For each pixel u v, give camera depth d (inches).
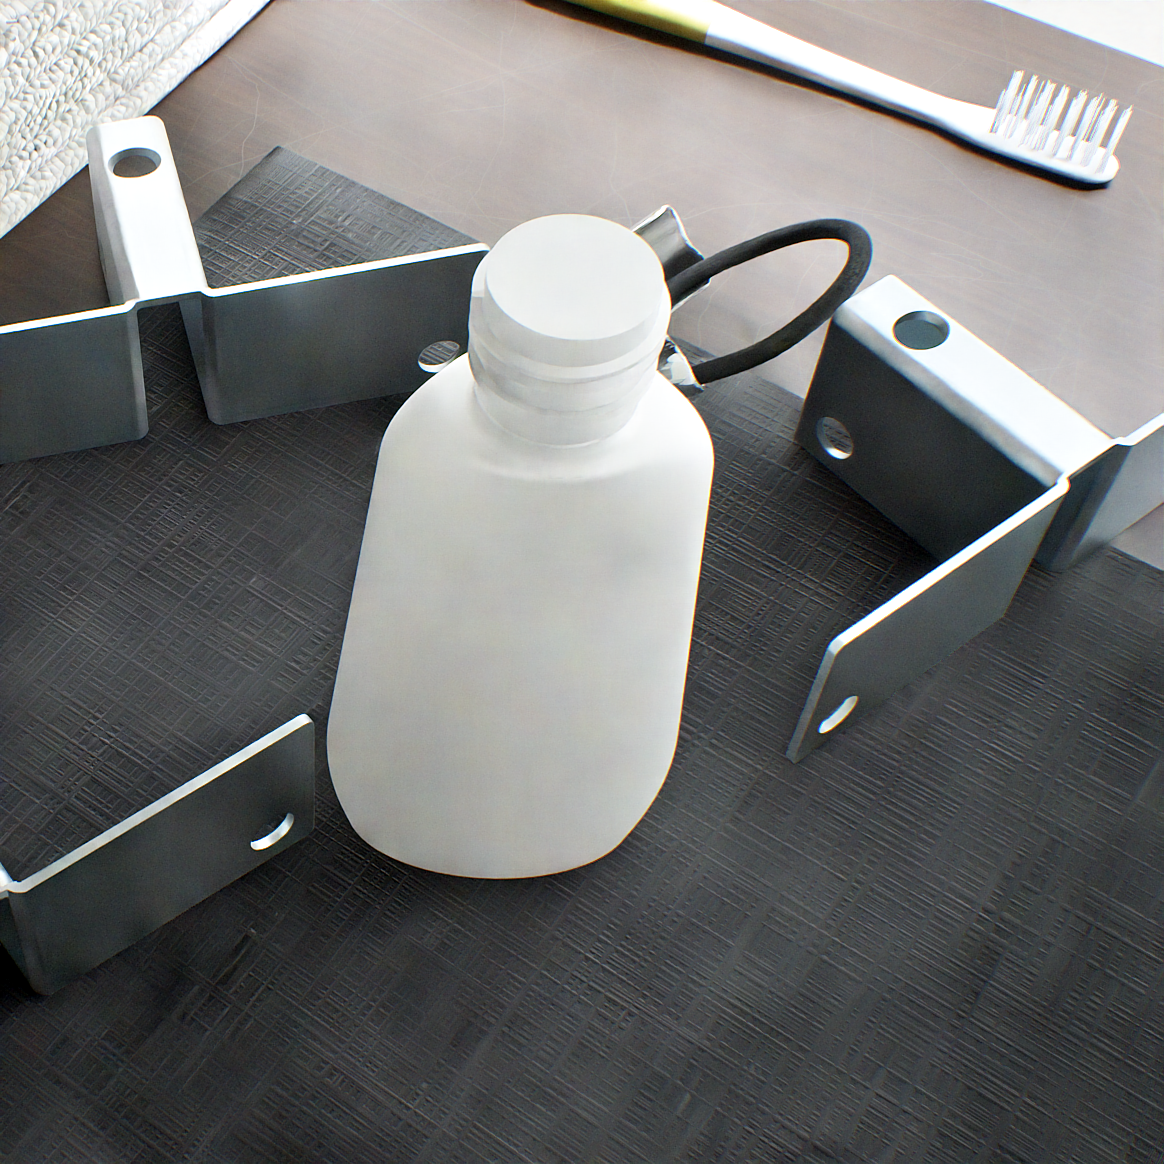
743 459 15.45
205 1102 12.62
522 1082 12.58
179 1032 12.91
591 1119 12.42
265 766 12.58
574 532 10.22
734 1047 12.65
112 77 17.77
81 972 13.13
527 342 9.33
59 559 15.25
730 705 14.14
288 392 15.78
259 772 12.59
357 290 14.98
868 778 13.74
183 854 12.78
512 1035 12.77
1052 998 12.73
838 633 14.45
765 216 17.08
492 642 11.08
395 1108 12.53
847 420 14.84
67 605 14.98
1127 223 16.80
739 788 13.74
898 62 18.15
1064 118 17.60
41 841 13.80
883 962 12.94
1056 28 18.31
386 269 14.86
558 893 13.35
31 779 14.10
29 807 13.96
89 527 15.42
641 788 12.66
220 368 15.41
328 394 15.88
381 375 15.81
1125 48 29.69
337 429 15.86
